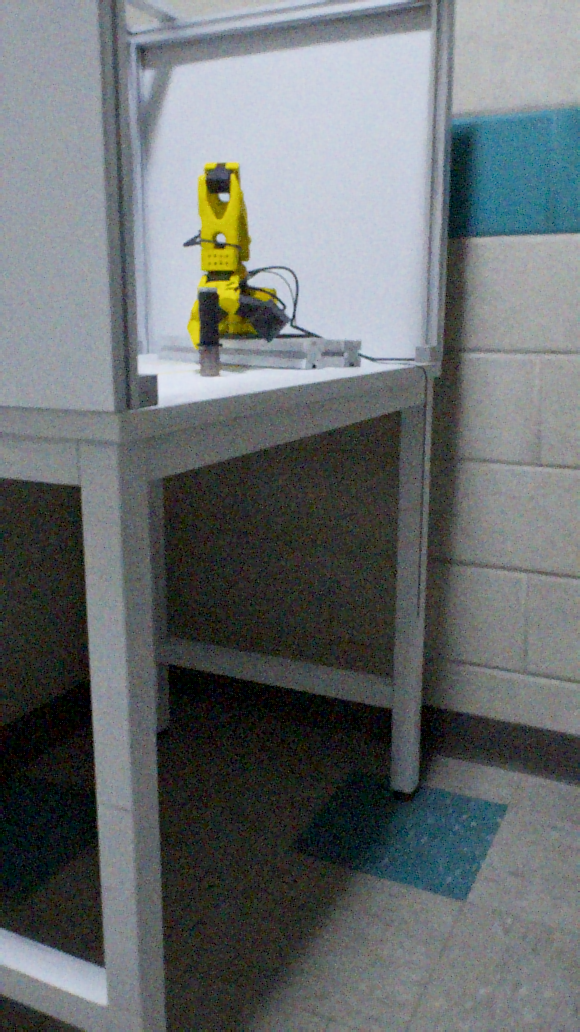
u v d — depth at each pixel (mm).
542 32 1475
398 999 1167
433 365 1459
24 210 701
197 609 2020
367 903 1357
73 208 680
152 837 834
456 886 1397
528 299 1568
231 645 1998
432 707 1804
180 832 1542
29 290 714
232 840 1518
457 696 1779
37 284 710
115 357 696
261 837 1527
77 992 882
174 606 2047
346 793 1668
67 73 659
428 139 1407
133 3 1478
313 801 1641
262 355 1320
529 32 1483
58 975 905
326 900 1363
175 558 2020
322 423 1097
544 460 1611
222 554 1961
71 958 929
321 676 1664
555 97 1485
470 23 1521
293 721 1956
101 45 645
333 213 1530
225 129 1587
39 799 1646
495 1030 1116
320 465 1812
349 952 1252
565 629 1655
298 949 1258
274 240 1588
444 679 1784
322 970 1218
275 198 1571
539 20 1473
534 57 1487
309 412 1059
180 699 2074
